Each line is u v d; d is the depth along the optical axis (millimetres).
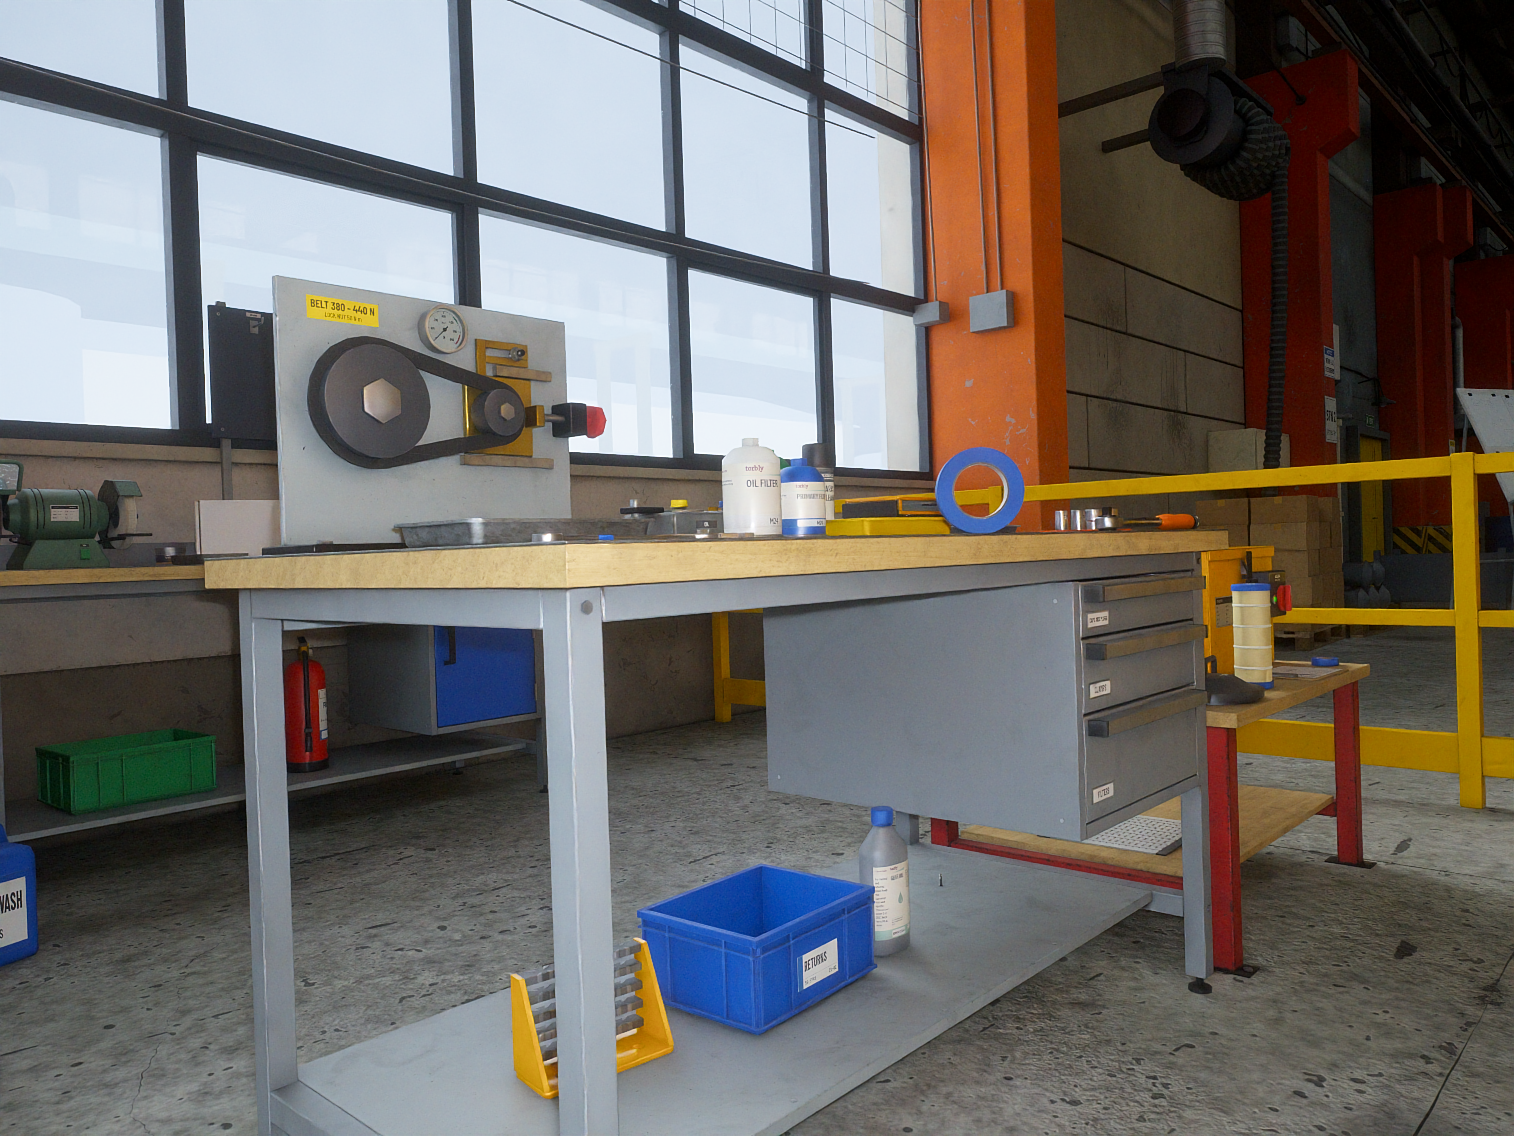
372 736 4272
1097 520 1857
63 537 3163
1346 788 2839
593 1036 987
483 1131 1312
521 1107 1366
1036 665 1726
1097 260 9078
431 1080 1445
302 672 3629
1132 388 9542
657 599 1054
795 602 1204
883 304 6810
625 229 5261
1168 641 1872
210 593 3731
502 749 4009
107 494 3289
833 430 6424
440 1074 1461
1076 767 1685
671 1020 1607
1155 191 9979
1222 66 7528
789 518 1762
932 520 1910
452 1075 1457
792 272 6170
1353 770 2826
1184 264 10457
